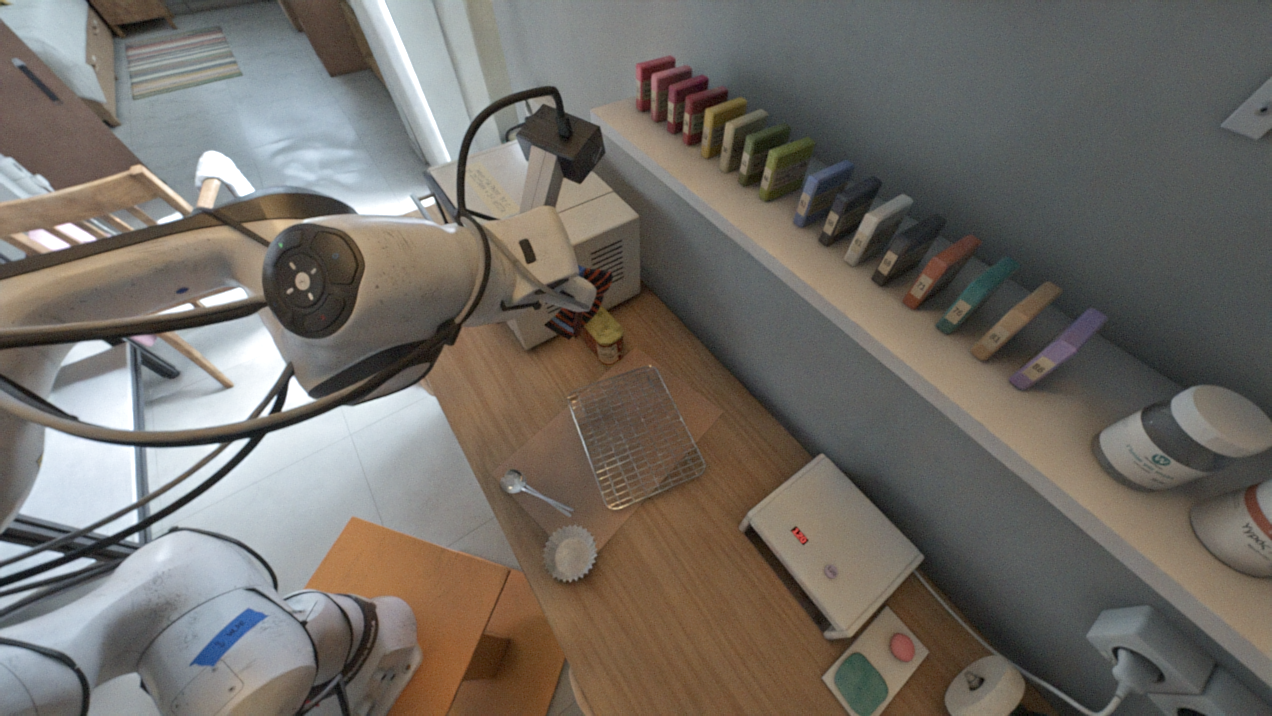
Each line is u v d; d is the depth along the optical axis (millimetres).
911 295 385
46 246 1237
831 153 514
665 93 546
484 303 355
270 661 423
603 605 663
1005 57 347
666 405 843
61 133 2088
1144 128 305
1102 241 352
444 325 321
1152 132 303
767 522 653
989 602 650
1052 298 330
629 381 892
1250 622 256
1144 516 291
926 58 392
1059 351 309
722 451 812
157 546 465
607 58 790
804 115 520
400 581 790
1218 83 270
